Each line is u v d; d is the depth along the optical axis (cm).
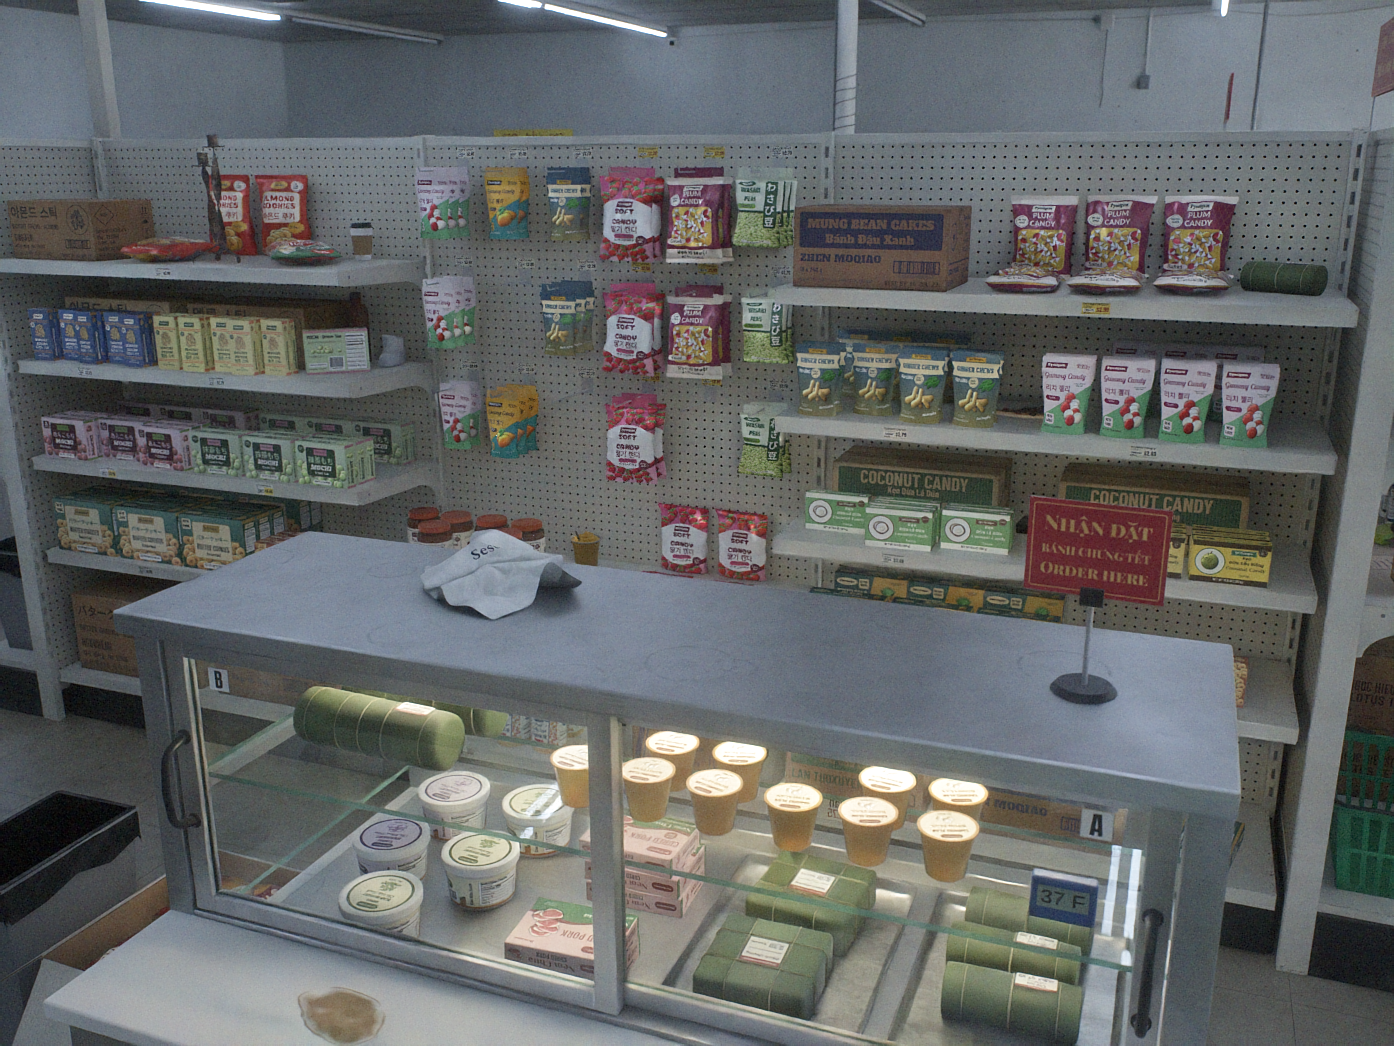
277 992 152.5
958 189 310.8
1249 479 303.7
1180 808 112.6
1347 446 273.3
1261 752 319.6
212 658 155.4
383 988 153.2
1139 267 295.7
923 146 311.1
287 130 1356.8
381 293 379.0
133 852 258.4
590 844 141.8
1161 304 259.3
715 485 355.5
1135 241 294.5
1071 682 131.7
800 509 348.0
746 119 1176.5
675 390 352.3
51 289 395.9
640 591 162.1
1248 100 1023.7
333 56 1316.7
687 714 128.8
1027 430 281.9
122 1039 147.2
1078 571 128.6
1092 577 128.1
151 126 1181.9
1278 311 252.3
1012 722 124.1
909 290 280.5
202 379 358.4
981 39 1084.7
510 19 1124.0
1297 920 280.8
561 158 346.7
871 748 122.2
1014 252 305.4
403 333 379.9
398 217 370.1
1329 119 1006.6
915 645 143.9
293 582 165.5
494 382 372.8
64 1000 151.0
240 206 381.8
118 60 1138.9
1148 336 303.6
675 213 324.0
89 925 225.0
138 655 159.3
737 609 155.5
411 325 378.1
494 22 1147.9
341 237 379.0
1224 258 289.6
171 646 157.4
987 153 306.1
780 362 328.9
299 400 400.5
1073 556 128.4
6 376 381.7
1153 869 120.9
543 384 367.0
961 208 283.2
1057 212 299.5
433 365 376.7
